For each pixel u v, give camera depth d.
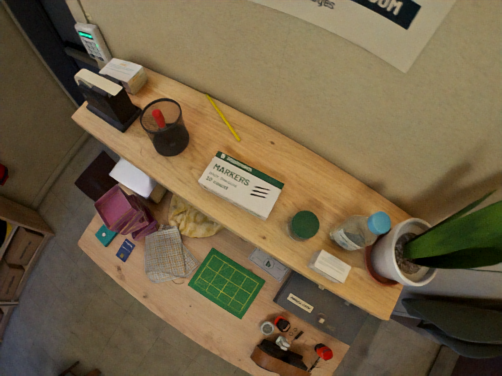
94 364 1.377
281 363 0.681
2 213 1.110
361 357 1.524
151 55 0.520
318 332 0.826
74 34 0.936
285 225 0.463
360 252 0.453
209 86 0.522
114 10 0.412
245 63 0.401
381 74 0.271
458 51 0.174
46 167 1.666
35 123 1.352
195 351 1.501
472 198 0.322
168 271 0.838
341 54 0.283
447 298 0.722
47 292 1.517
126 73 0.504
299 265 0.441
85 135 1.933
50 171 1.731
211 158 0.499
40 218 1.680
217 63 0.438
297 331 0.826
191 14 0.347
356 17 0.222
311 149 0.519
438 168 0.333
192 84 0.550
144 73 0.535
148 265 0.828
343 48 0.273
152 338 1.505
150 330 1.524
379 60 0.255
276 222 0.464
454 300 0.696
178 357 1.475
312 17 0.255
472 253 0.254
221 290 0.860
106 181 1.855
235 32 0.345
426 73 0.226
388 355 1.525
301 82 0.371
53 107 1.441
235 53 0.390
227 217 0.462
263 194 0.449
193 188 0.476
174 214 0.927
